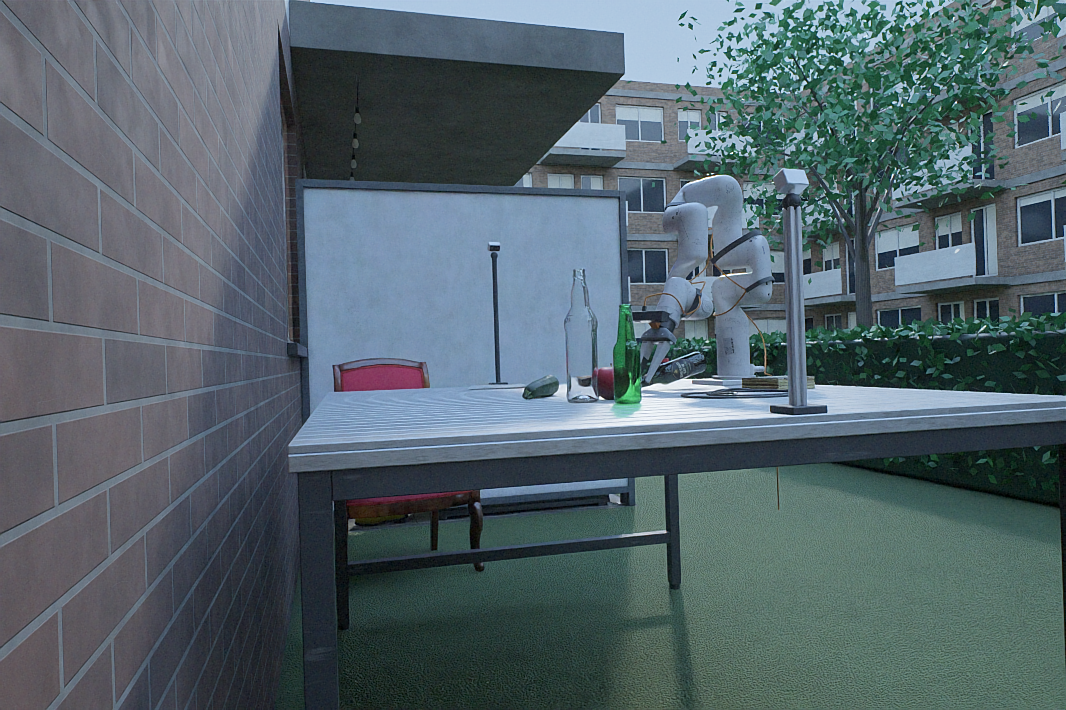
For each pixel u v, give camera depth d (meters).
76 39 0.541
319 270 3.773
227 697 1.135
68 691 0.486
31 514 0.436
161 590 0.743
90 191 0.561
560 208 4.137
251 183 1.708
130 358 0.657
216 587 1.067
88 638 0.527
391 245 3.875
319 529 0.867
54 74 0.495
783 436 1.018
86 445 0.535
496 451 0.913
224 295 1.233
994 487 4.184
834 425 1.039
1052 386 3.811
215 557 1.066
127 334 0.650
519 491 4.052
